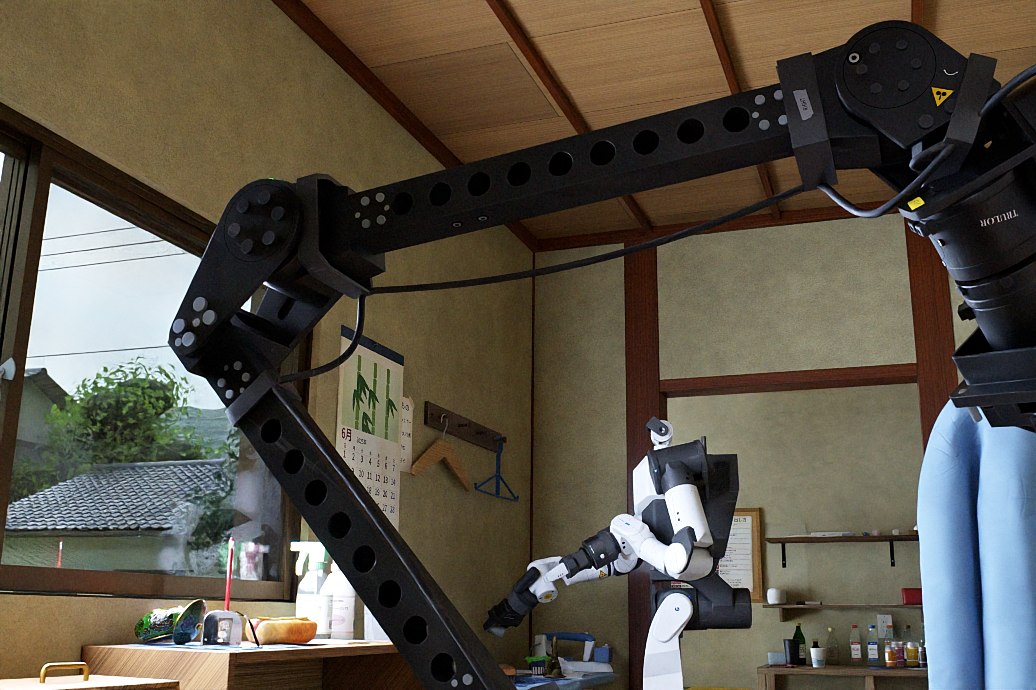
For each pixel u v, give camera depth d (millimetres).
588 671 3422
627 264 3948
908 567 5396
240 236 671
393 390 2851
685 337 3809
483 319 3545
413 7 2511
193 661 1618
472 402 3396
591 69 2793
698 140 595
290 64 2472
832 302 3653
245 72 2288
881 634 5337
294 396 683
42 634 1624
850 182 3501
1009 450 1808
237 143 2240
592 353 3920
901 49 545
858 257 3659
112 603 1778
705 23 2564
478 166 645
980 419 560
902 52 546
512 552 3640
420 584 565
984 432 1847
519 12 2528
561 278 4038
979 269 527
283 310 740
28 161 1754
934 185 549
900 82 541
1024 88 523
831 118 568
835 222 3717
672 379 3784
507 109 3024
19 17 1671
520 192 630
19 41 1668
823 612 5489
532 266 4085
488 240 3646
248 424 663
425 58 2746
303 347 2493
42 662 1619
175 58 2055
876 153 579
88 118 1810
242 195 679
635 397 3812
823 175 600
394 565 601
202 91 2133
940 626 1790
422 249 3114
